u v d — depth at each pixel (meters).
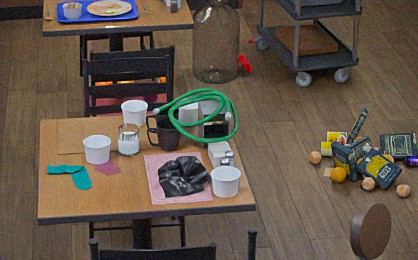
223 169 3.626
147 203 3.539
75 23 5.089
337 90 6.144
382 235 2.948
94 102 4.652
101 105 4.494
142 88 4.498
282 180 5.169
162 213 3.506
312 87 6.181
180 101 3.992
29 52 6.668
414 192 5.059
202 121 3.802
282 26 6.675
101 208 3.507
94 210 3.495
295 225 4.788
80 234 4.712
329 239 4.680
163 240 4.672
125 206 3.520
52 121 4.106
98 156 3.768
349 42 6.834
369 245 2.902
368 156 5.126
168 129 3.818
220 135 3.991
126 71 4.479
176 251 3.123
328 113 5.861
